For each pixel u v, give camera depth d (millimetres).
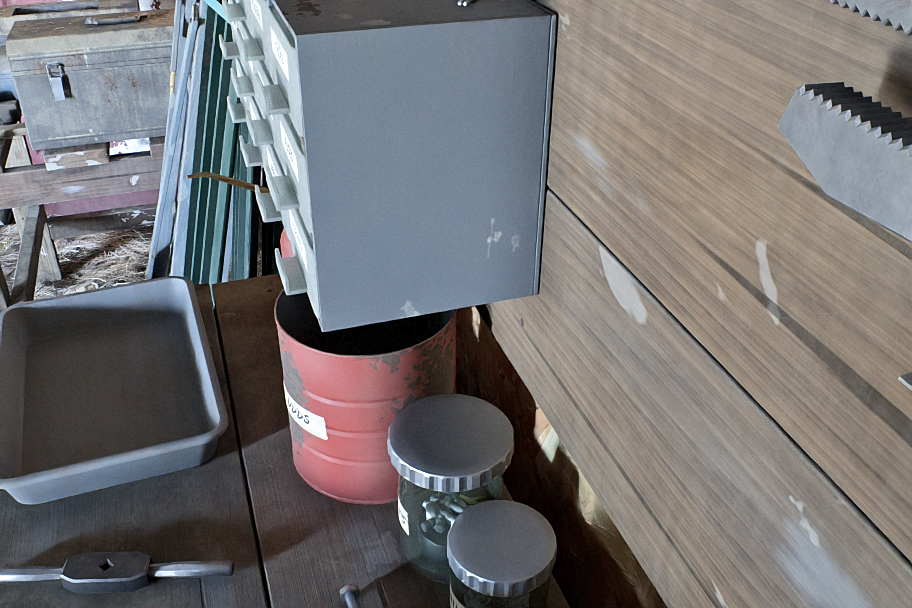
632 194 459
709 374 416
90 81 1922
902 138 217
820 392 339
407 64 492
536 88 527
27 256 2372
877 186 226
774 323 361
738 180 368
